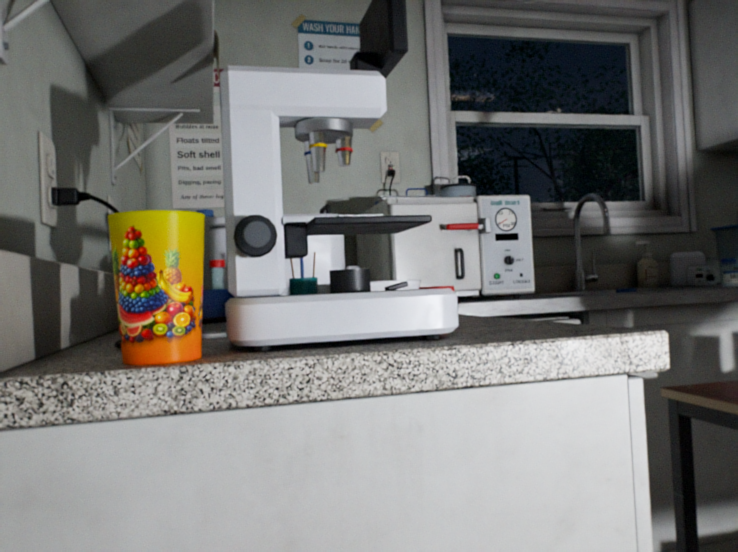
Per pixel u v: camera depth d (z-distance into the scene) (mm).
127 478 490
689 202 2641
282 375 521
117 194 1460
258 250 617
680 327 1906
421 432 548
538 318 1881
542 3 2527
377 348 572
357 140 2322
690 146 2650
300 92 654
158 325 524
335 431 530
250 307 583
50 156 818
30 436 474
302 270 1079
